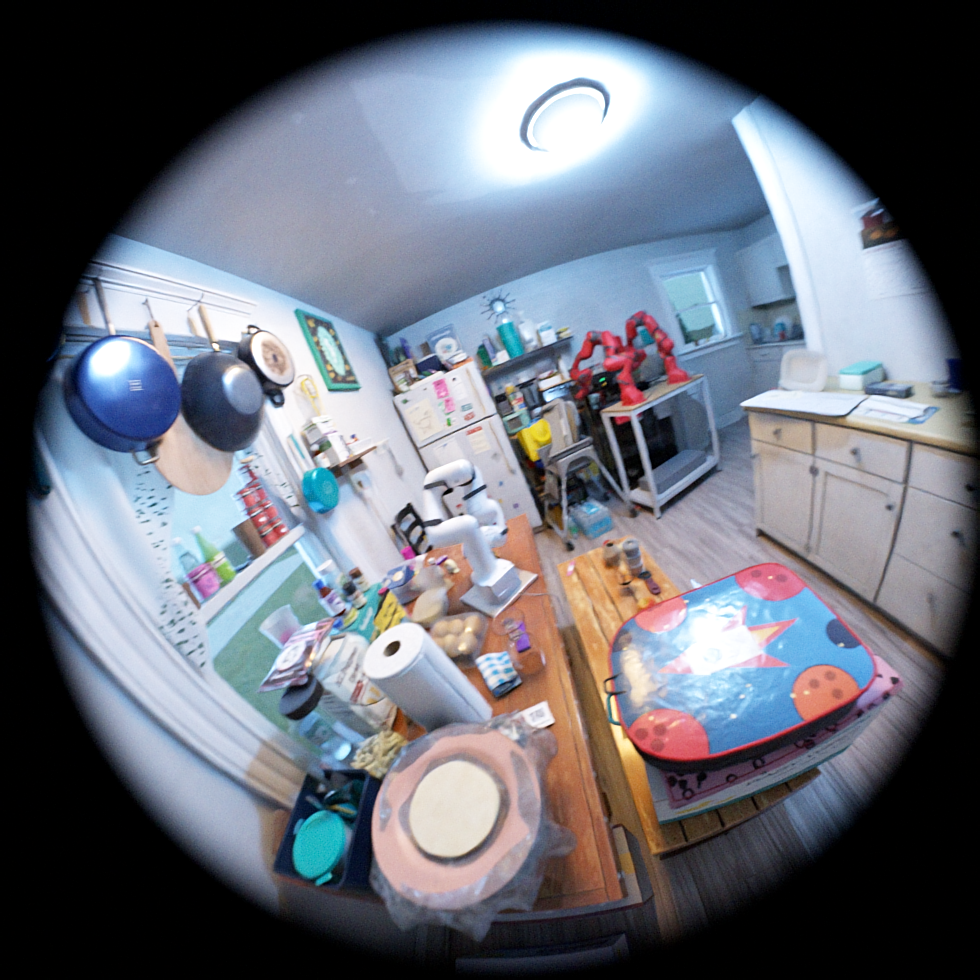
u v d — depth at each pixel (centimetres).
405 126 56.4
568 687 56.4
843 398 79.3
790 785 33.4
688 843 36.1
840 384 88.8
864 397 71.8
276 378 92.5
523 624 78.6
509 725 40.2
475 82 46.0
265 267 92.4
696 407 266.1
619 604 110.8
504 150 83.2
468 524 87.4
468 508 101.8
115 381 32.7
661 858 51.7
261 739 46.2
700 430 274.6
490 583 89.0
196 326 62.5
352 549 120.4
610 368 205.4
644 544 208.5
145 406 40.5
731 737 26.8
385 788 33.3
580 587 130.1
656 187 137.4
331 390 149.7
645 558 127.6
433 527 91.1
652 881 46.6
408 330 285.6
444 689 47.1
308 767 38.1
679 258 257.5
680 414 258.6
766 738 24.1
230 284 81.5
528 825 24.4
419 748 39.4
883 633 67.0
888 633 65.4
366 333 235.7
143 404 39.9
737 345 296.9
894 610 62.4
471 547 88.7
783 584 41.6
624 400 213.1
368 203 88.6
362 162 65.2
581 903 20.0
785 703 26.0
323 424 114.8
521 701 57.5
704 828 35.6
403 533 159.5
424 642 47.4
